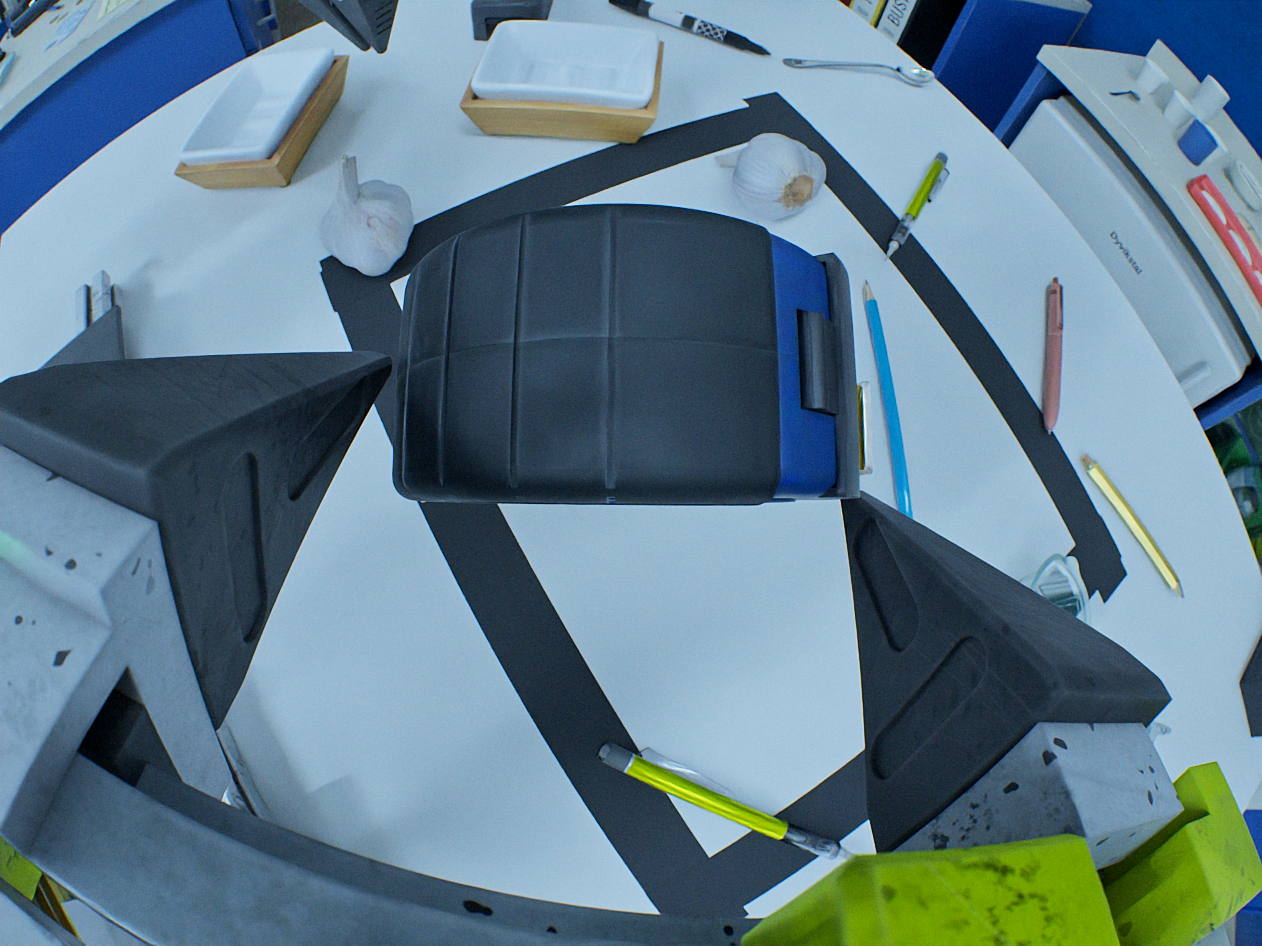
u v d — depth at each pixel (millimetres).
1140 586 309
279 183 344
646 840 251
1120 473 334
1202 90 540
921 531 87
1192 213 495
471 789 253
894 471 315
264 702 254
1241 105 537
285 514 63
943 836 52
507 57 357
